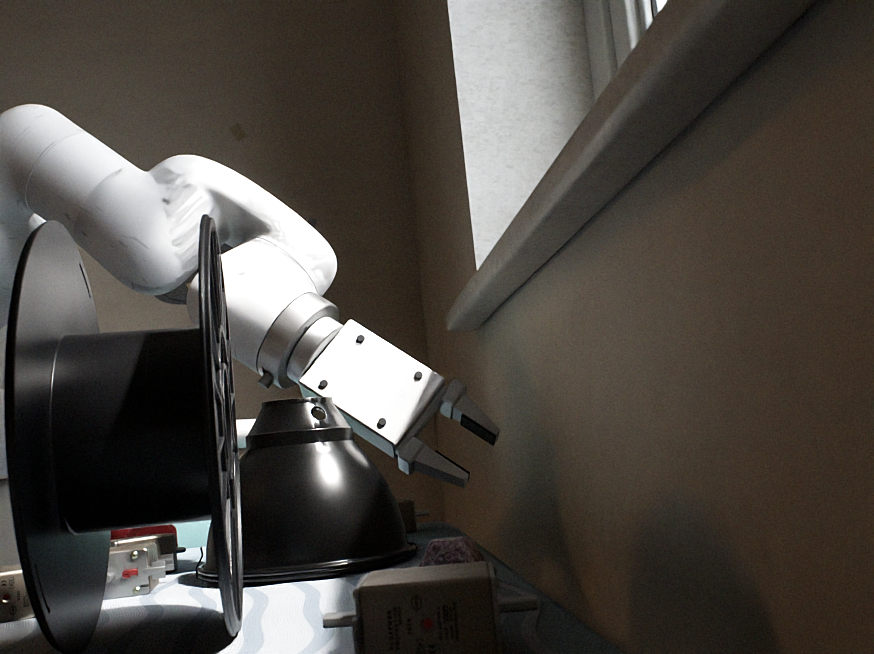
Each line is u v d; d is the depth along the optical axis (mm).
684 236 399
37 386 375
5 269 769
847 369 279
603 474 563
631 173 434
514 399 840
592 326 557
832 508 295
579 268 575
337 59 1716
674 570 451
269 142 1684
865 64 256
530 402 768
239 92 1691
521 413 812
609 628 582
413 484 1630
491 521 1056
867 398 270
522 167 1012
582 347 585
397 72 1723
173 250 722
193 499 412
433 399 701
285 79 1702
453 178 1111
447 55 1067
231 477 440
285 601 511
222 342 445
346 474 621
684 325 408
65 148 731
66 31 1675
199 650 404
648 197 439
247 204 738
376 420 682
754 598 361
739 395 358
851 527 285
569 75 1030
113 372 404
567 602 697
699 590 420
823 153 282
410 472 689
